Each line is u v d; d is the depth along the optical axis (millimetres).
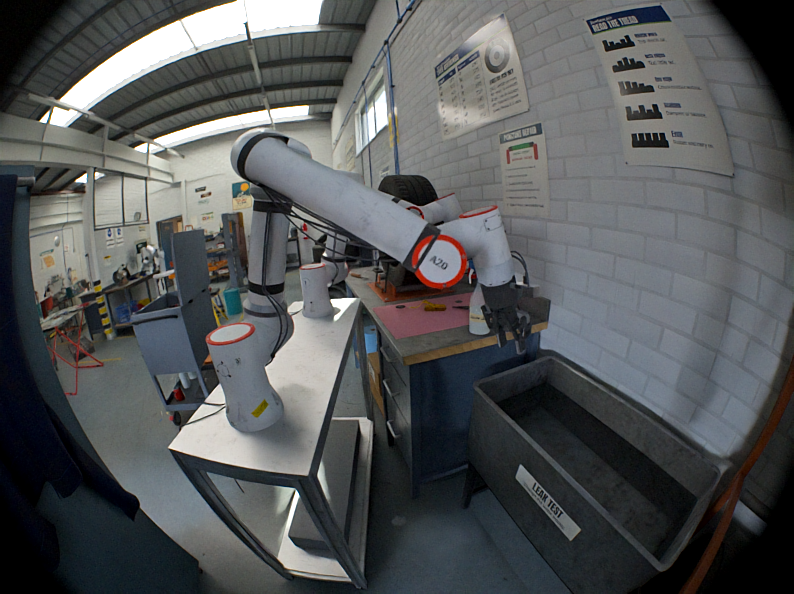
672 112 324
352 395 2159
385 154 2925
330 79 4564
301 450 499
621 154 599
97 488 301
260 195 538
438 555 868
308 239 8101
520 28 729
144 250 4801
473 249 508
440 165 1823
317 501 463
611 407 712
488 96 1138
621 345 743
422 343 996
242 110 5094
